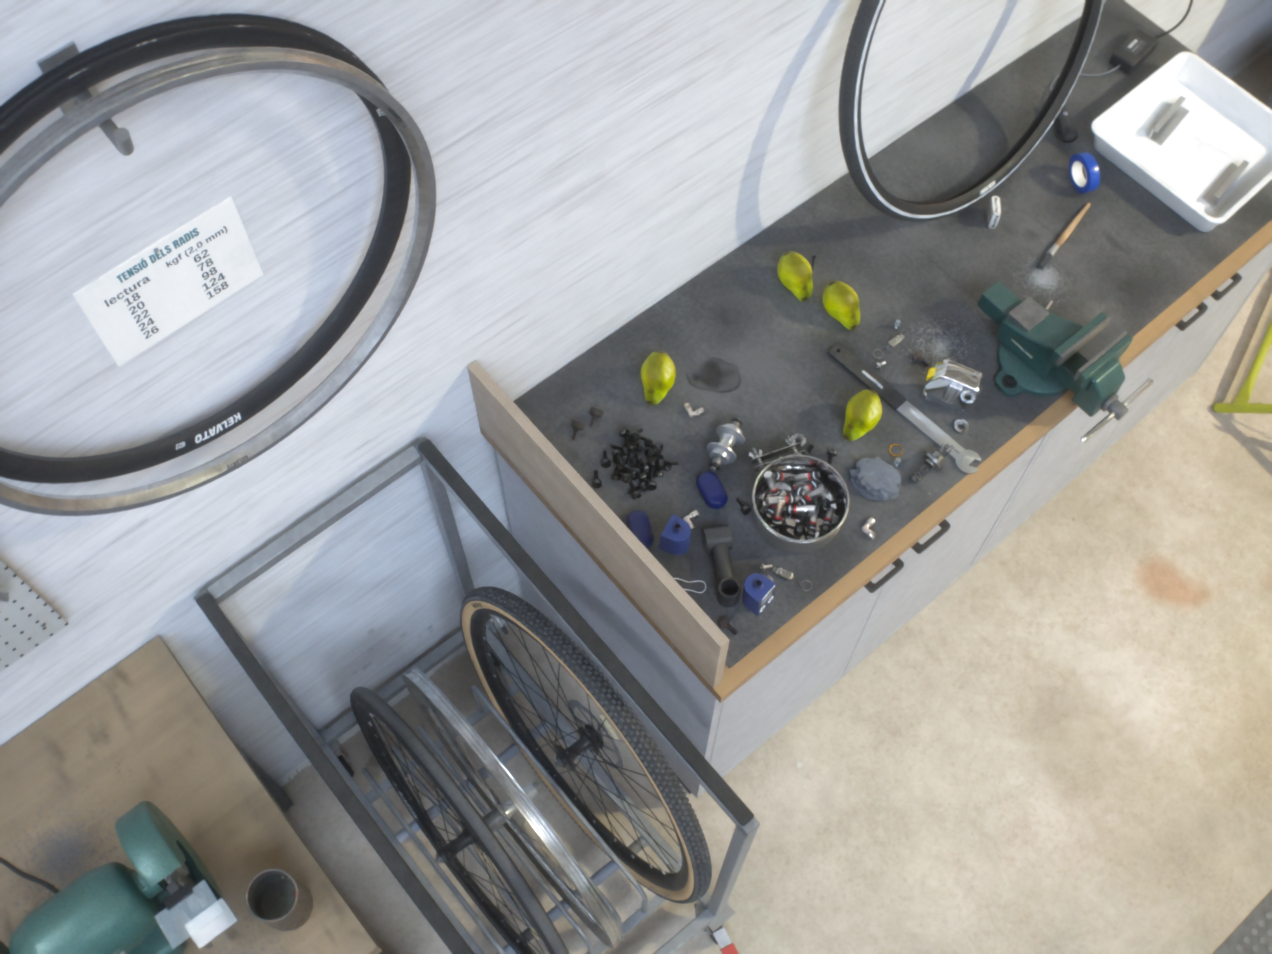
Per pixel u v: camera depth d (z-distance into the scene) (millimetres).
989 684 2918
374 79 1412
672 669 2239
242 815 1912
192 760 1949
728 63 1952
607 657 1941
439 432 2189
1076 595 3014
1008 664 2939
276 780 2818
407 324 1893
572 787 2816
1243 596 3011
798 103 2186
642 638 2281
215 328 1612
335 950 1825
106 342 1491
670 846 2632
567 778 2825
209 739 1964
